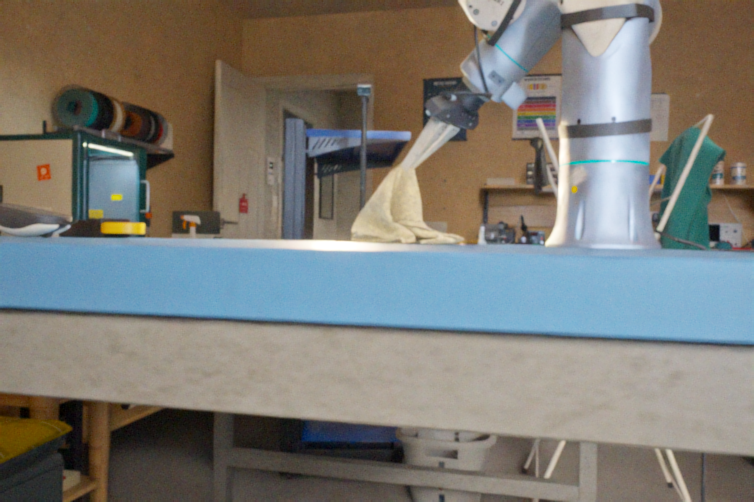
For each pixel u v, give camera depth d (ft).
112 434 10.150
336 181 23.619
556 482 6.381
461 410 0.986
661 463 8.366
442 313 0.959
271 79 15.789
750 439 0.896
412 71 15.061
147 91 12.213
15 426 5.554
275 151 18.150
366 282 0.985
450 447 7.269
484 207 14.552
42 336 1.154
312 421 9.371
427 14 14.970
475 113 4.081
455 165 14.854
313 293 1.004
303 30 15.655
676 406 0.918
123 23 11.470
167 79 12.854
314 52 15.597
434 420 0.996
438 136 4.069
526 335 0.964
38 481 5.509
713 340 0.878
